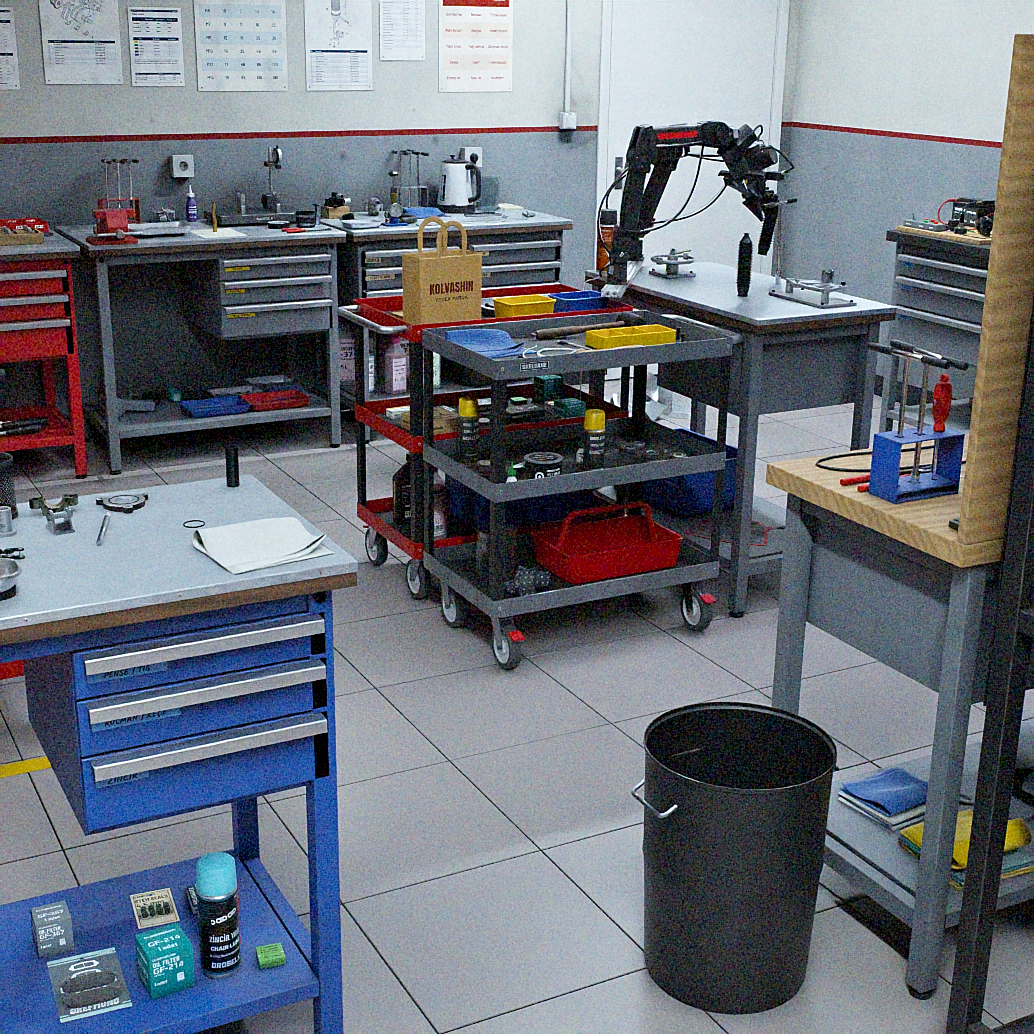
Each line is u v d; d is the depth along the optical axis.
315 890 2.384
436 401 4.760
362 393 4.627
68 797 2.262
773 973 2.613
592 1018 2.616
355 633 4.248
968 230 5.827
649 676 3.996
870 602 2.705
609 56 6.799
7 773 3.432
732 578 4.377
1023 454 2.173
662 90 6.995
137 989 2.402
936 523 2.480
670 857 2.580
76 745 2.133
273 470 5.781
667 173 4.822
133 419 5.824
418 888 3.001
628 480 4.021
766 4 7.129
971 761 3.193
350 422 6.491
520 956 2.787
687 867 2.558
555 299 4.481
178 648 2.117
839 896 2.995
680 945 2.620
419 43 6.364
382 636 4.231
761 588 4.638
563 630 4.293
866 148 6.939
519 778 3.445
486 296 4.737
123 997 2.380
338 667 4.024
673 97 7.033
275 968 2.460
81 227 5.779
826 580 2.810
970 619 2.447
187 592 2.094
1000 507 2.390
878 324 4.334
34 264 5.340
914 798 2.947
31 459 5.878
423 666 4.038
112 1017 2.333
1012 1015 2.640
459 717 3.744
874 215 6.952
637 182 4.408
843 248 7.175
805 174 7.351
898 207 6.804
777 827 2.501
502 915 2.914
